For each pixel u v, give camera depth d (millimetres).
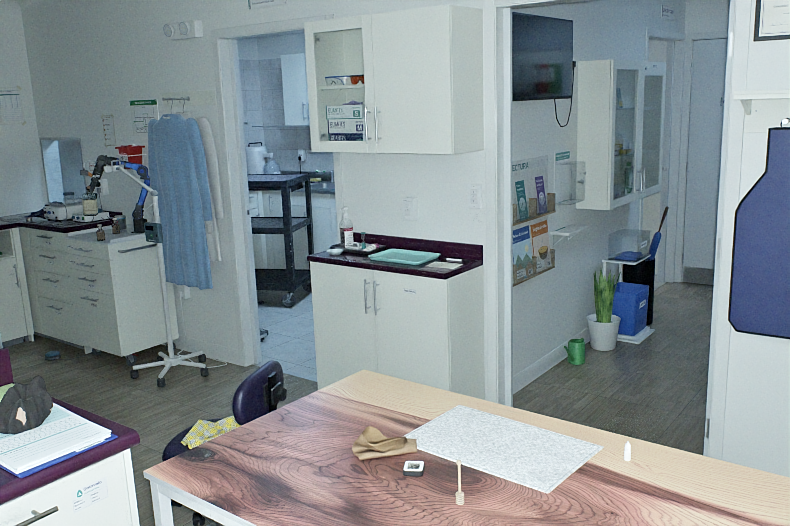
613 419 3874
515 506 1726
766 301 2829
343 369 3845
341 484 1854
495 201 3497
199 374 4739
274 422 2227
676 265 6536
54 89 5574
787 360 2872
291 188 6192
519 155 4032
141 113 4986
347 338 3784
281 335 5471
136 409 4225
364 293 3604
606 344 4879
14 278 5366
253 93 7569
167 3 4621
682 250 6487
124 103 5087
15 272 5336
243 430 2180
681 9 6005
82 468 1645
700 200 6318
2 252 5455
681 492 1759
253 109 7591
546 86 4018
